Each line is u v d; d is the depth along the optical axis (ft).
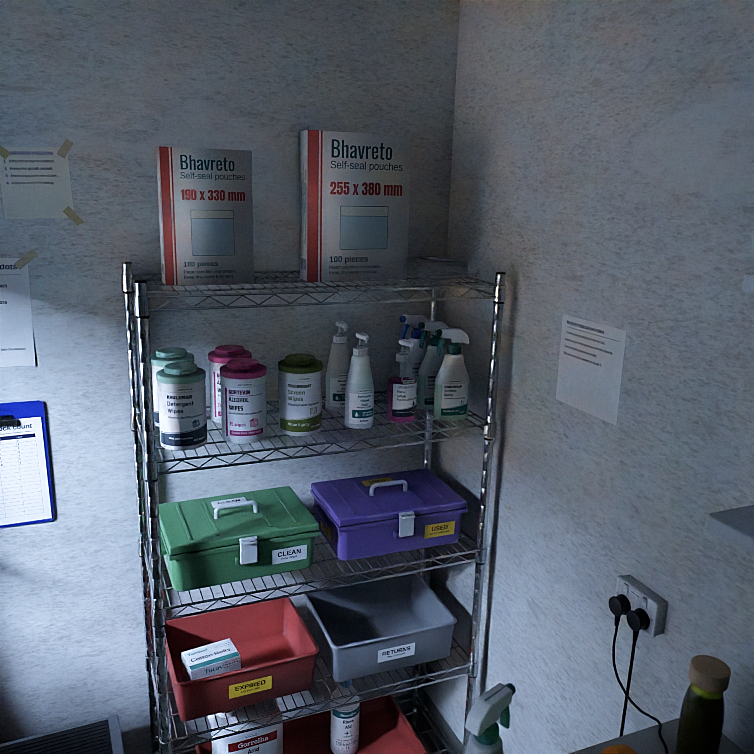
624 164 4.757
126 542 6.558
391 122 6.537
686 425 4.434
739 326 4.029
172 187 5.209
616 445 5.028
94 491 6.335
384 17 6.283
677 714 4.682
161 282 6.117
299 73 6.127
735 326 4.053
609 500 5.138
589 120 5.038
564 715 5.832
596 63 4.931
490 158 6.232
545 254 5.615
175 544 5.594
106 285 5.957
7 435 5.926
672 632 4.669
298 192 6.372
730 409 4.125
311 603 7.005
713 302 4.180
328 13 6.097
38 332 5.848
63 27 5.399
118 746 6.354
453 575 7.447
